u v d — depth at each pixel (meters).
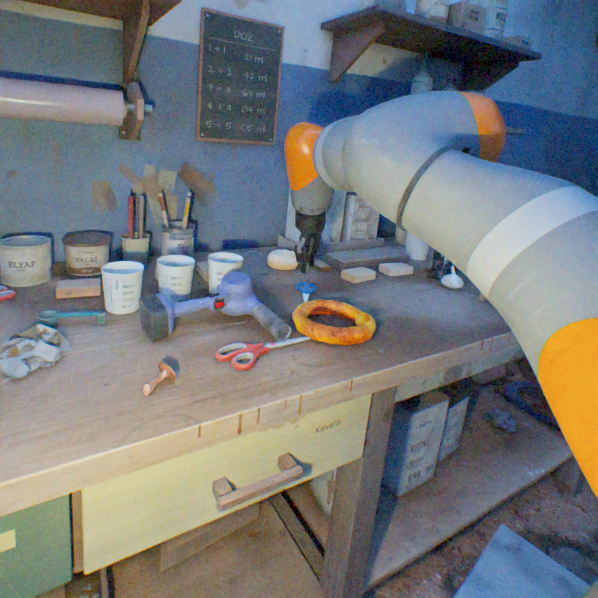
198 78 1.259
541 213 0.352
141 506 0.564
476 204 0.388
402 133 0.456
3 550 0.482
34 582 0.512
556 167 2.413
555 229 0.339
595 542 1.346
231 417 0.587
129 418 0.564
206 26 1.231
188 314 0.893
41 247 0.983
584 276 0.307
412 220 0.447
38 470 0.470
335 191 1.352
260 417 0.614
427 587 1.162
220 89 1.298
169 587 0.923
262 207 1.487
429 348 0.825
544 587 0.531
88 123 1.042
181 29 1.205
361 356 0.774
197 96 1.273
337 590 0.897
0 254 0.969
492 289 0.381
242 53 1.306
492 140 0.487
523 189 0.371
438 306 1.049
